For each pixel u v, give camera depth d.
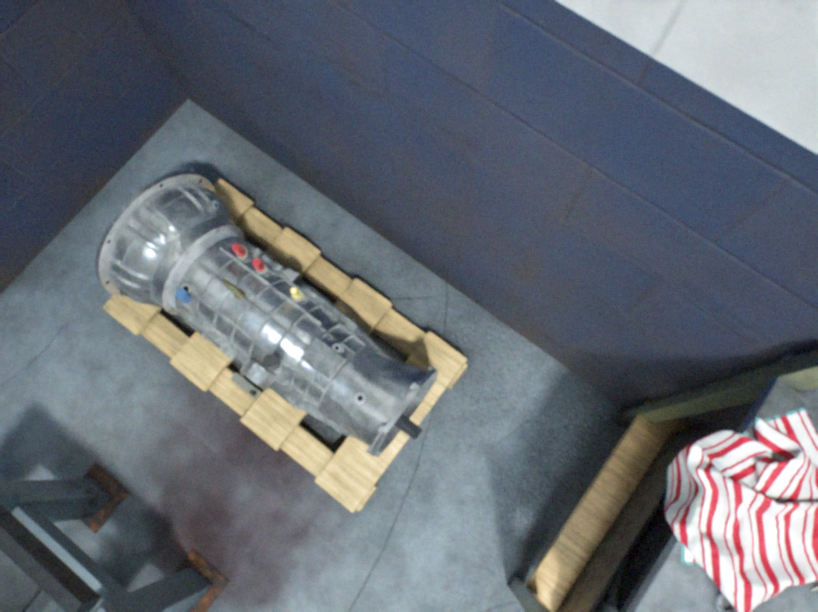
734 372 1.191
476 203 1.317
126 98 1.941
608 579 1.340
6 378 1.926
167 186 1.570
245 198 1.956
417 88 1.076
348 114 1.367
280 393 1.595
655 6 0.628
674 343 1.257
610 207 0.991
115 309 1.868
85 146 1.921
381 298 1.861
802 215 0.736
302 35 1.194
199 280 1.539
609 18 0.678
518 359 1.910
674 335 1.226
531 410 1.869
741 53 0.609
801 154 0.663
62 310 1.981
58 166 1.881
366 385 1.455
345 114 1.378
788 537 0.921
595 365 1.701
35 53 1.599
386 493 1.814
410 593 1.742
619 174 0.903
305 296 1.557
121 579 1.767
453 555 1.766
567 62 0.778
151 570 1.771
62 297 1.992
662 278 1.071
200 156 2.115
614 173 0.908
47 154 1.821
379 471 1.729
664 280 1.073
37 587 1.766
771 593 0.878
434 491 1.813
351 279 1.901
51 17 1.576
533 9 0.741
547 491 1.807
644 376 1.525
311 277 1.904
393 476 1.826
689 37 0.632
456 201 1.379
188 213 1.551
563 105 0.854
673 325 1.193
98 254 1.518
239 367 1.921
